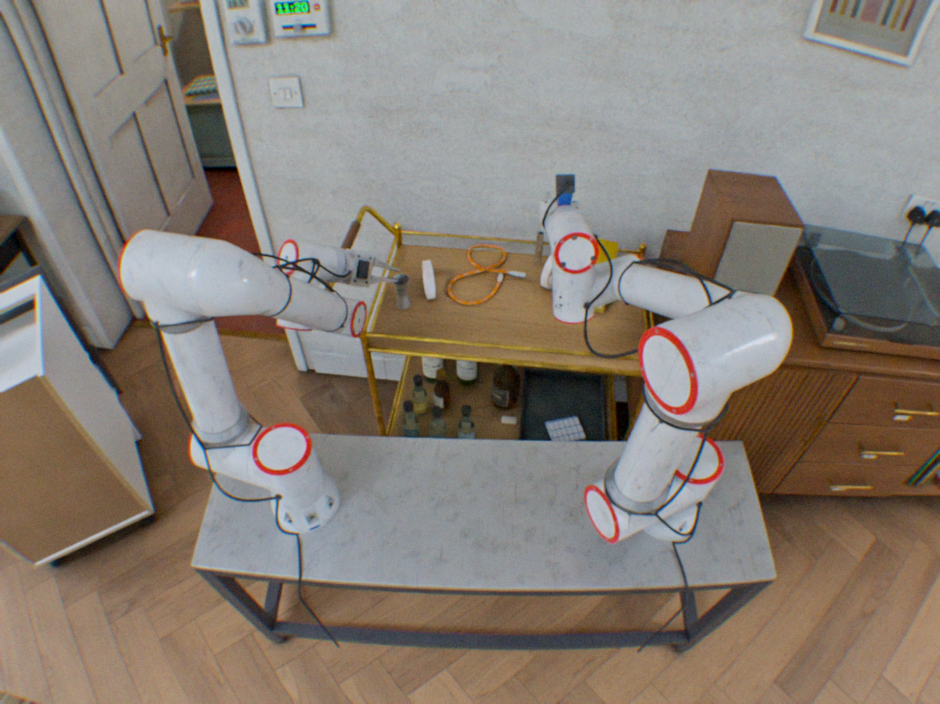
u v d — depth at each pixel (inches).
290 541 45.33
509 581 43.53
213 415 39.58
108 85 77.15
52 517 58.47
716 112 52.42
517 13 48.07
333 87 55.31
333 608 65.04
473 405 75.17
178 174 104.87
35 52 60.45
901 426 54.91
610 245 56.95
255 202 66.32
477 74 53.01
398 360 85.11
